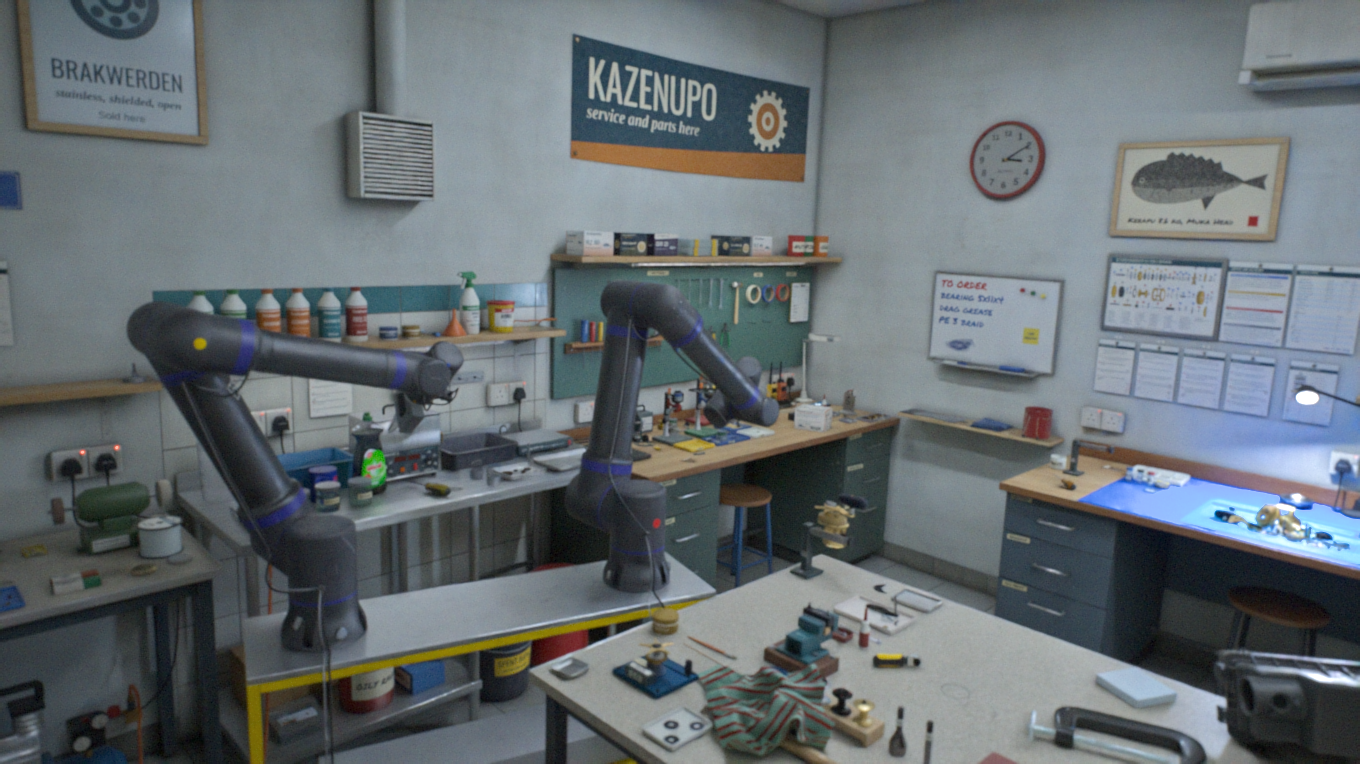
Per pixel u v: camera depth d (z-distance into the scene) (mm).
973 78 4126
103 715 2381
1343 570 2645
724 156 4260
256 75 2730
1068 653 2015
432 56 3131
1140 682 1853
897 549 4657
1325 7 2995
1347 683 1530
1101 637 3214
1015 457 4144
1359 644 3227
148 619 2735
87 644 2626
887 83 4456
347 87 2934
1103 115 3726
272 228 2829
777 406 2851
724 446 3814
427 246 3223
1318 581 3301
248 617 2400
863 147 4592
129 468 2637
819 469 4408
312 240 2925
